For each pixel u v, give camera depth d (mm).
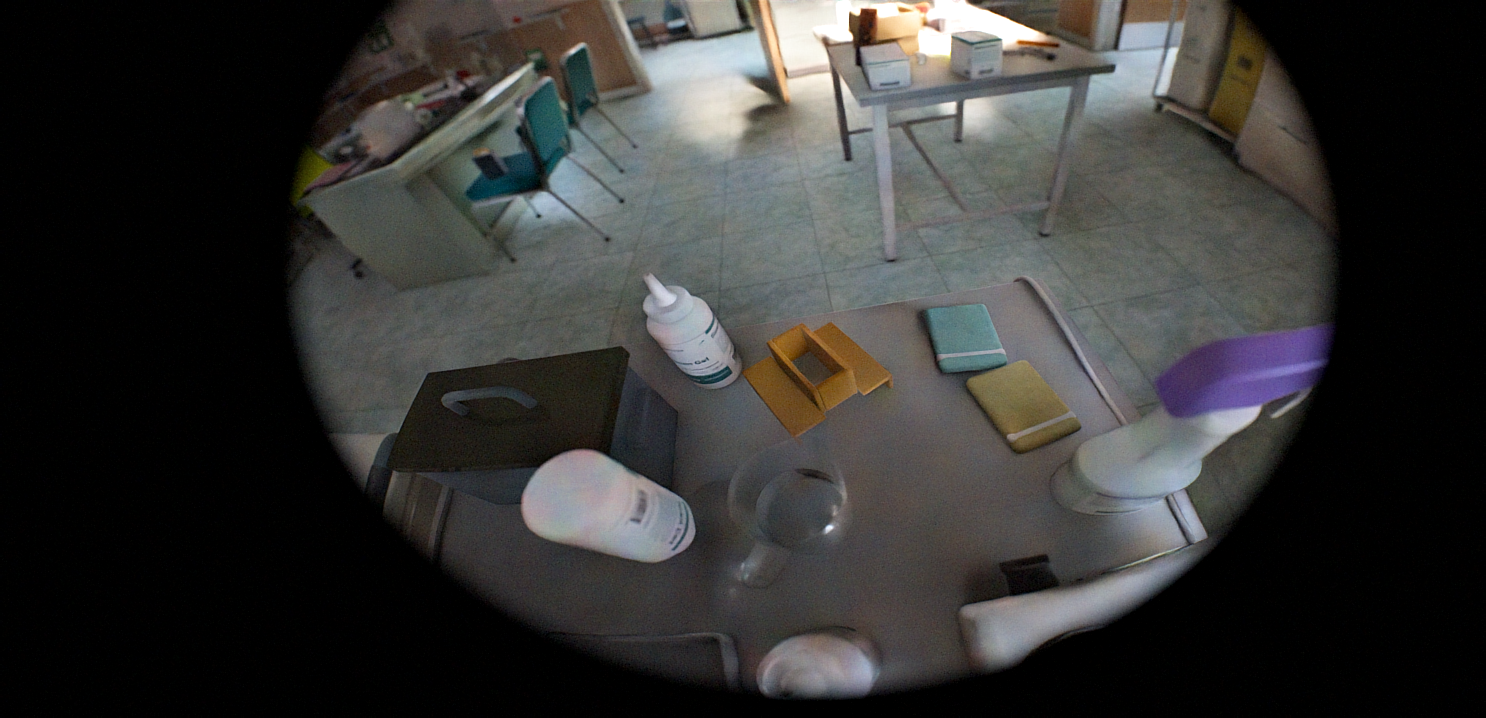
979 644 182
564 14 3351
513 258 2091
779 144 2648
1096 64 1125
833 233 1884
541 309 1786
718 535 331
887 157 1326
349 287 2207
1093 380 381
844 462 366
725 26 5392
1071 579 267
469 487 323
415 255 1913
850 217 1956
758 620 278
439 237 1853
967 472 343
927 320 455
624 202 2383
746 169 2461
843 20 1769
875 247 1770
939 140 2388
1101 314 1349
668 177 2533
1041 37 1371
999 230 1737
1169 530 276
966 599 271
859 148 2452
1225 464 925
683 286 1763
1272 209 1578
